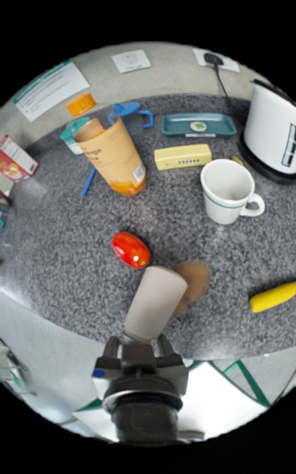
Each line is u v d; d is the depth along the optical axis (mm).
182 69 226
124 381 85
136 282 280
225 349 209
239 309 224
